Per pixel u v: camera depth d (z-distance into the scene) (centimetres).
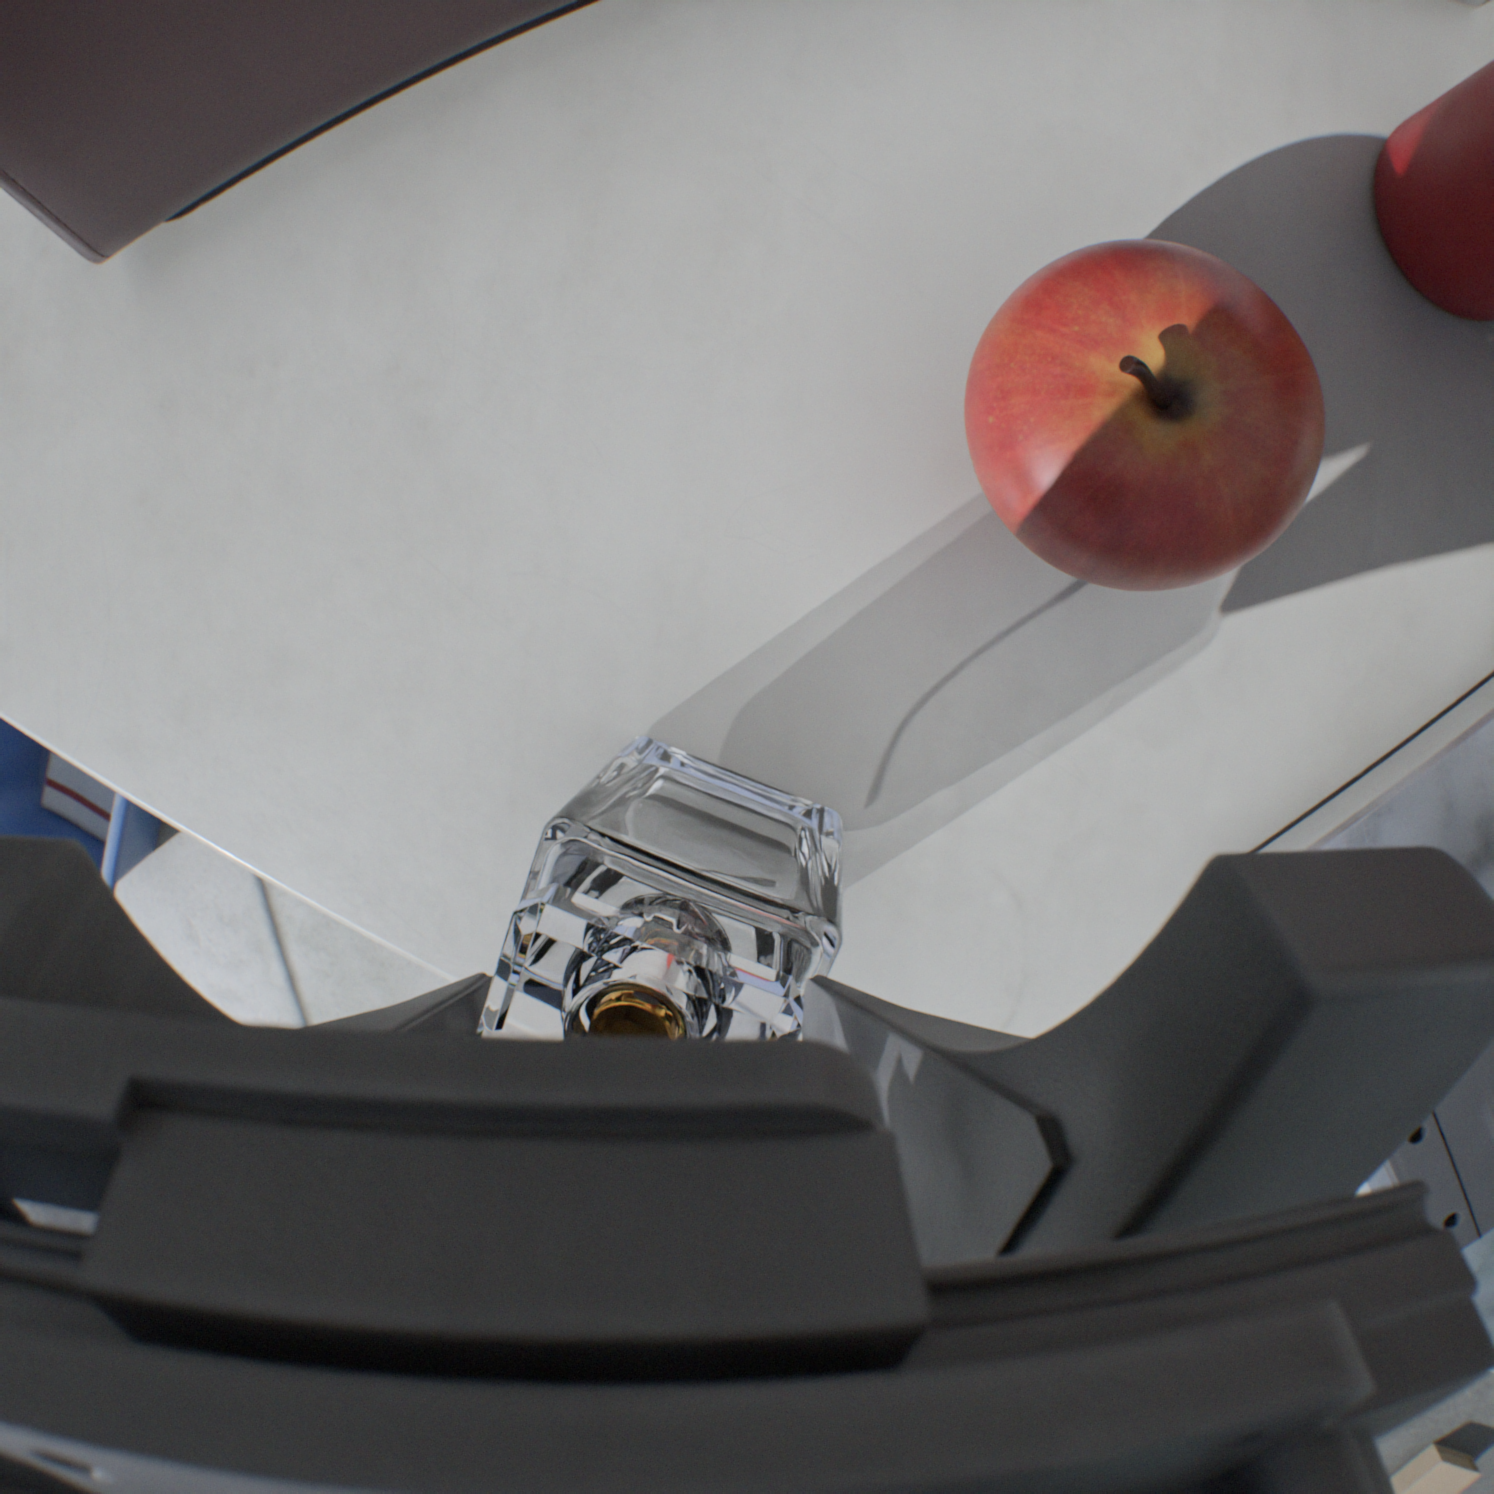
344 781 23.1
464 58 18.6
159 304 20.7
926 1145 9.0
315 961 110.1
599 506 20.8
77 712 23.6
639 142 18.8
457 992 12.4
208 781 23.6
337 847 23.5
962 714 21.0
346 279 20.1
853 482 20.1
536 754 22.3
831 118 18.3
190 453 21.5
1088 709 20.7
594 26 18.2
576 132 18.9
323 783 23.1
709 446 20.3
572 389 20.3
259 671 22.6
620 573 21.1
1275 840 20.6
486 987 14.0
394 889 23.6
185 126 15.8
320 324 20.5
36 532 22.5
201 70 14.5
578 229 19.4
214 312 20.6
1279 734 20.3
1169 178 17.7
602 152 18.9
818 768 21.7
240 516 21.8
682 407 20.1
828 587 20.7
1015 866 21.7
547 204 19.3
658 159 18.9
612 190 19.1
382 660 22.2
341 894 23.8
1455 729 18.7
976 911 22.1
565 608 21.4
